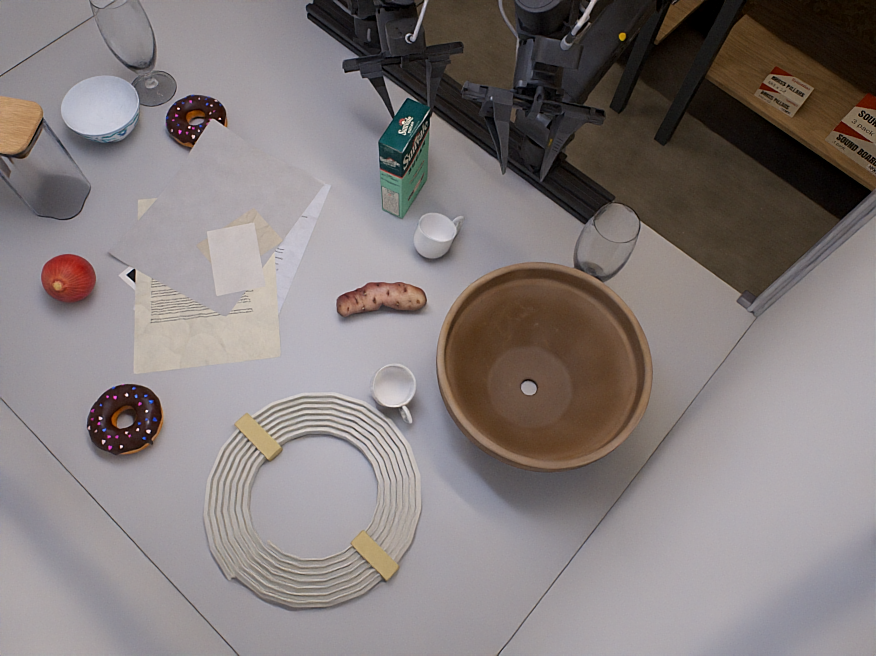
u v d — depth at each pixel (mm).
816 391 490
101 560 715
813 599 276
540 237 1125
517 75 808
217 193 1126
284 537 922
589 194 1126
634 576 560
